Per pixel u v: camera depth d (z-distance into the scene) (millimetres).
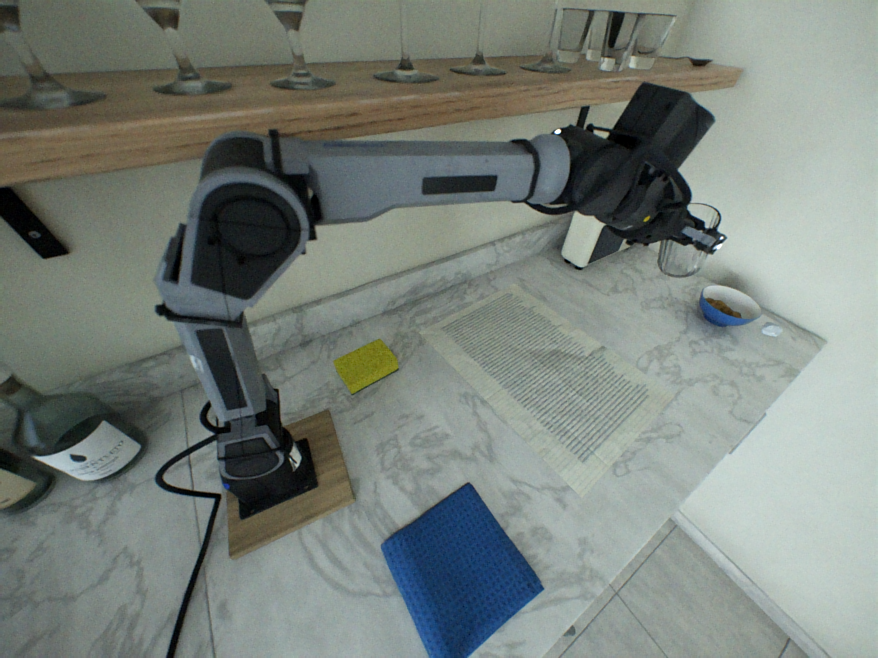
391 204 231
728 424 571
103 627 360
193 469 482
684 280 871
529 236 860
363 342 671
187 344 251
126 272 440
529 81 375
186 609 371
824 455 814
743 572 1128
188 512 443
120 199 392
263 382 351
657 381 631
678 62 584
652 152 258
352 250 613
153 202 411
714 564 1201
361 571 405
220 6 342
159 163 231
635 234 373
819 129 627
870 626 867
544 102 380
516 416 565
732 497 1060
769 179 711
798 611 1017
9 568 392
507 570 406
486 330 709
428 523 437
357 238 603
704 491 1139
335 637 363
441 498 468
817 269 702
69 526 425
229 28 355
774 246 746
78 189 367
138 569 397
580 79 401
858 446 753
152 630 360
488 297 787
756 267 788
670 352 685
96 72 318
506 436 539
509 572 404
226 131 240
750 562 1093
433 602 372
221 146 204
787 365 673
